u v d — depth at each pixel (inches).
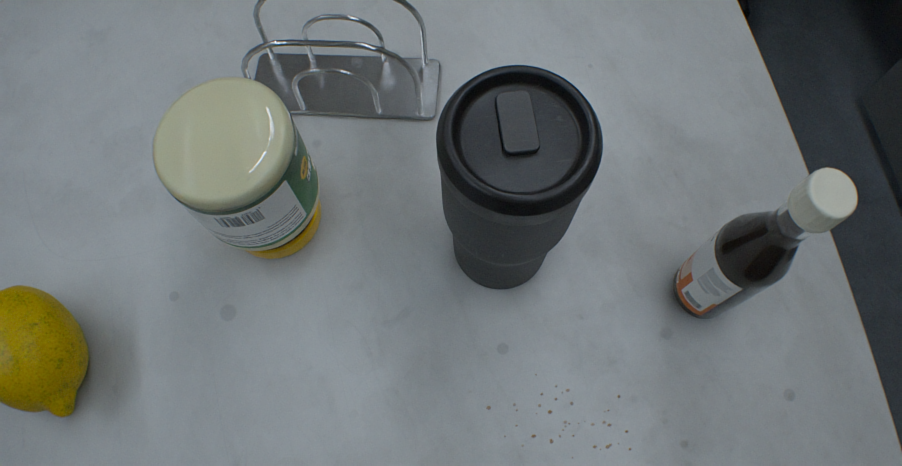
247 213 14.52
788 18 56.20
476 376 17.59
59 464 16.72
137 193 19.17
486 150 12.37
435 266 18.52
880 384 17.50
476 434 17.12
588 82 20.38
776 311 18.15
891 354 46.87
